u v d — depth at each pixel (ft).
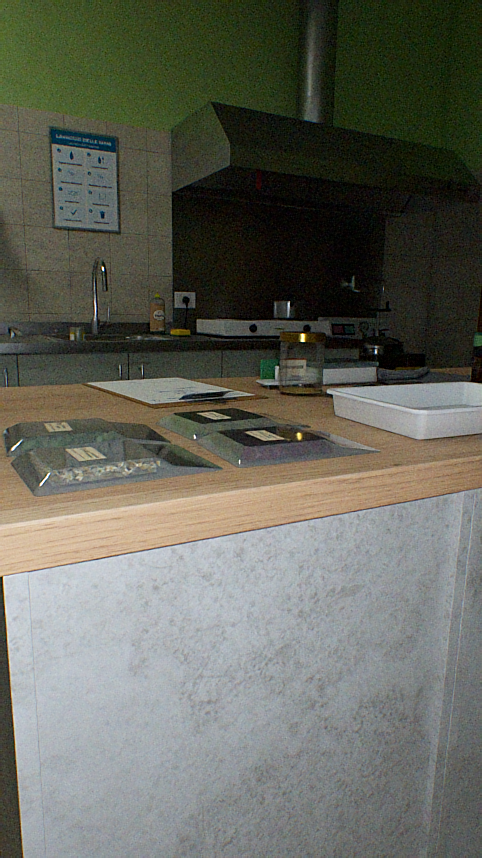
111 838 1.700
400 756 2.272
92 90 8.761
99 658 1.569
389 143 9.540
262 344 8.557
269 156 8.006
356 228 11.498
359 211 11.161
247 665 1.818
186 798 1.805
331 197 10.708
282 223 10.699
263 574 1.779
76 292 9.216
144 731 1.683
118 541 1.487
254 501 1.663
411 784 2.341
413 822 2.398
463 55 11.476
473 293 11.721
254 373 8.663
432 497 2.072
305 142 8.490
